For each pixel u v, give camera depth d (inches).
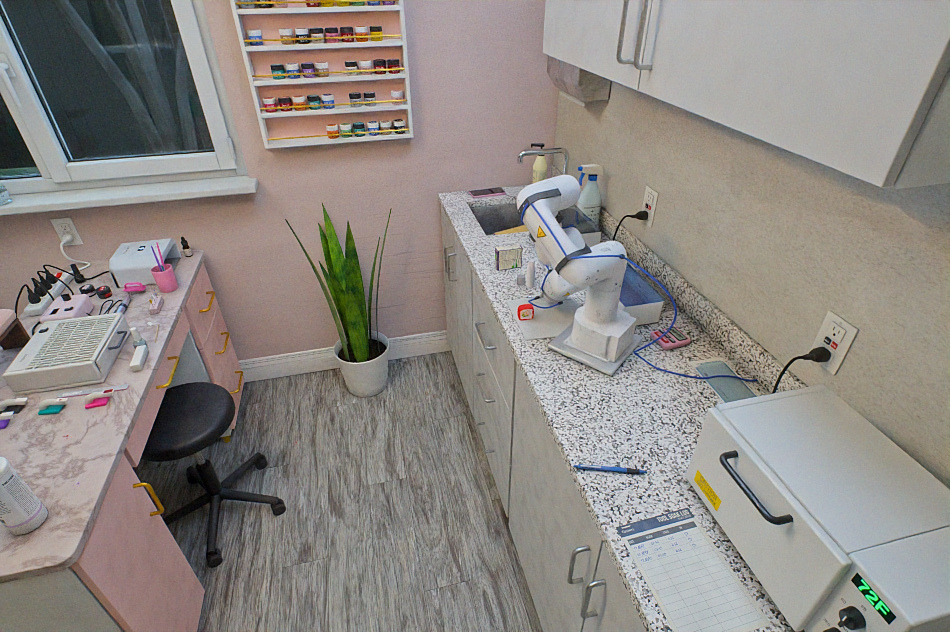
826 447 31.50
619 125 67.25
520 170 90.74
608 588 37.39
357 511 77.21
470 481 81.52
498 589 67.39
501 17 76.55
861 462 30.53
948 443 32.86
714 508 35.45
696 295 55.29
